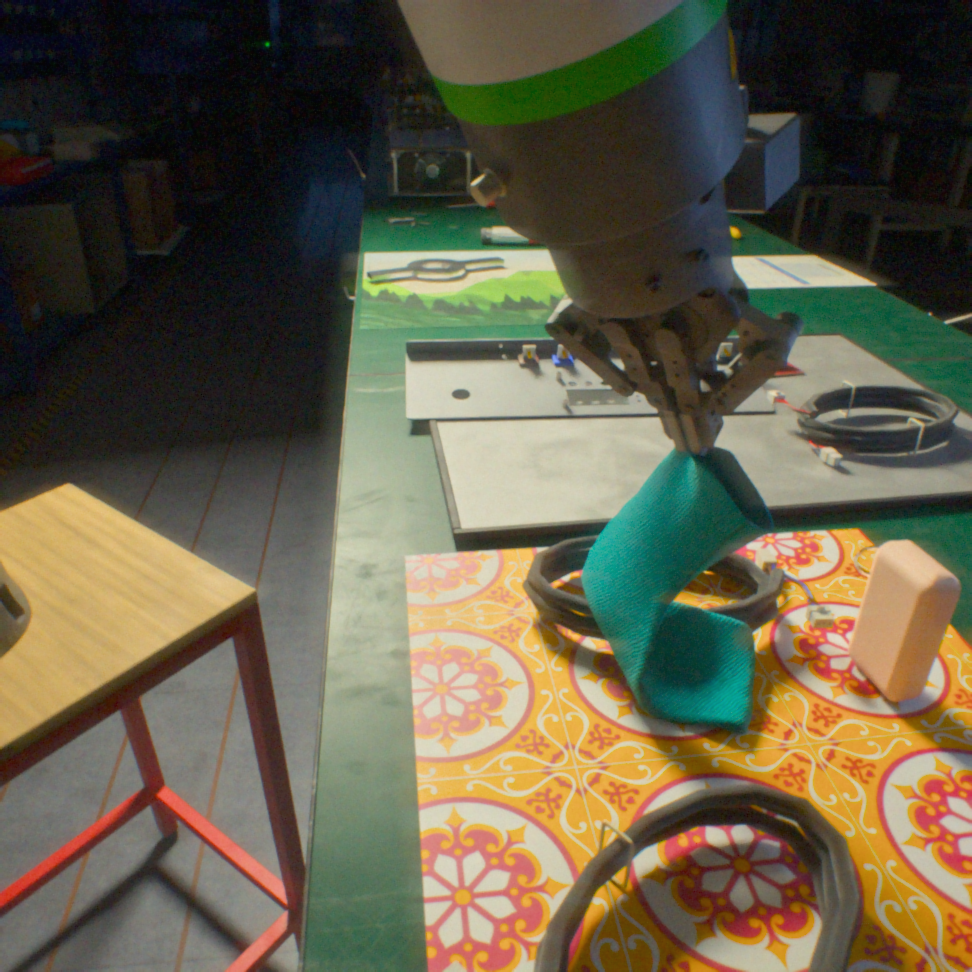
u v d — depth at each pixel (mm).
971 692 491
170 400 2851
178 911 1176
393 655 521
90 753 1438
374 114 4392
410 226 1713
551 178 263
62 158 3403
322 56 13136
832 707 480
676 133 252
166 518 2152
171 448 2518
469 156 2008
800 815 381
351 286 4186
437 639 531
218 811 1336
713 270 314
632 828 367
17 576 798
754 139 342
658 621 456
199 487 2303
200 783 1386
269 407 2806
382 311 1172
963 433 812
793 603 570
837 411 855
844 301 1266
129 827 1303
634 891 373
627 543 482
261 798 1362
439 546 634
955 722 469
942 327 1159
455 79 248
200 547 2033
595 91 234
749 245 1609
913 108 5673
